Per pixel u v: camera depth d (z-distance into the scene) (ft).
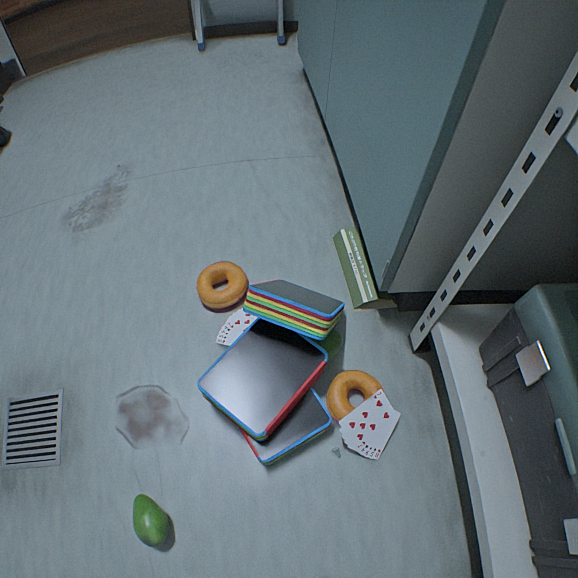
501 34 0.617
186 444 1.961
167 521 1.738
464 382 1.714
